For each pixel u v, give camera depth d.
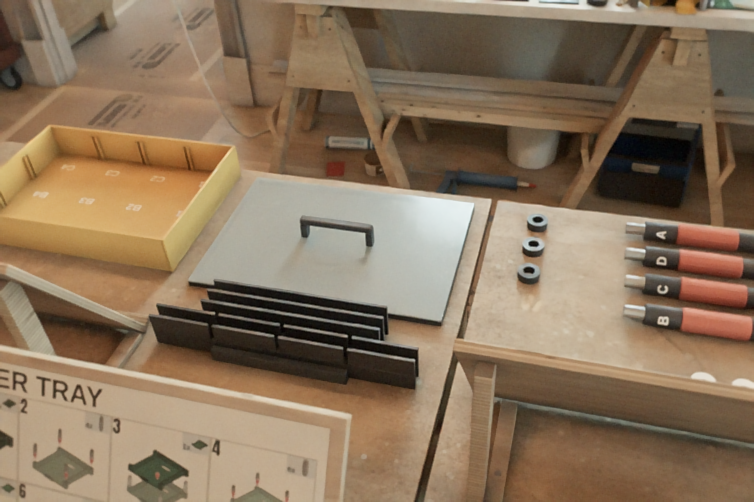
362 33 2.995
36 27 3.404
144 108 3.382
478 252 1.199
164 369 1.039
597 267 1.156
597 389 0.730
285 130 2.691
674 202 2.611
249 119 3.260
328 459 0.629
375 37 2.992
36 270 1.217
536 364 0.663
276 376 1.019
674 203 2.614
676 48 2.091
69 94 3.522
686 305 1.084
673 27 2.035
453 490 0.873
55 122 3.324
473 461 0.785
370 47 3.026
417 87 2.741
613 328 1.056
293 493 0.642
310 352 0.994
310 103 3.067
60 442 0.696
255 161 3.000
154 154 1.416
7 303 0.832
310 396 0.990
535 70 2.900
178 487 0.671
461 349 0.678
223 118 3.278
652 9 2.036
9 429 0.709
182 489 0.670
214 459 0.657
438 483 0.881
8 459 0.715
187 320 1.028
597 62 2.812
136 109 3.379
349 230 1.187
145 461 0.676
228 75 3.267
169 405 0.661
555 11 2.088
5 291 0.826
